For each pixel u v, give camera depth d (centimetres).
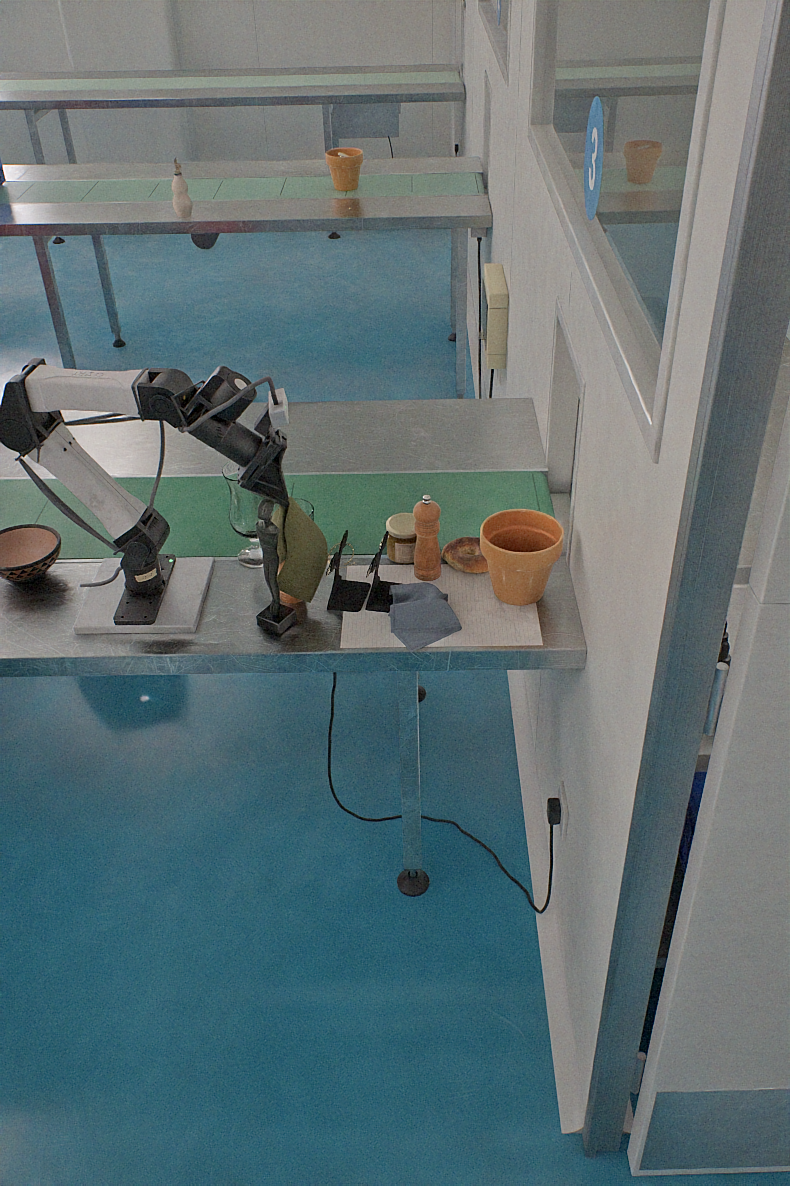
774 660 106.9
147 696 275.2
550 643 168.8
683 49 265.3
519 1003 200.4
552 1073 189.1
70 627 175.3
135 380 154.3
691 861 130.0
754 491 209.9
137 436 231.7
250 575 186.6
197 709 270.5
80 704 273.3
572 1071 187.7
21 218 369.6
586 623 168.2
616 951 144.4
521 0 257.6
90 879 226.9
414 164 419.2
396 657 168.8
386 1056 192.4
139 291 526.4
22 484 214.9
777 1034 149.2
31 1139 182.1
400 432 230.4
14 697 276.2
